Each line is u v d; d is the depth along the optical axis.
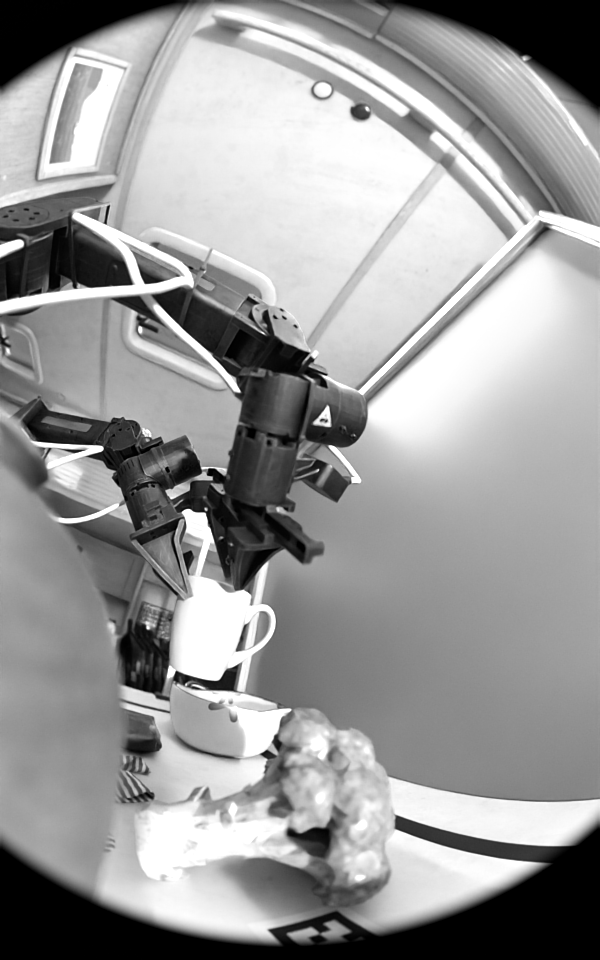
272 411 0.216
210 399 1.320
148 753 0.265
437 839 0.112
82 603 0.058
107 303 0.951
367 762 0.124
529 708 0.203
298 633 0.702
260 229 0.729
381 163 0.524
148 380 1.267
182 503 0.359
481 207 0.544
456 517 0.446
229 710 0.356
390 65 0.283
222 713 0.351
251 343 0.245
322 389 0.230
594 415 0.268
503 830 0.094
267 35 0.241
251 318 0.237
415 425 0.647
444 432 0.550
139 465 0.354
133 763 0.211
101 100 0.283
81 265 0.189
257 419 0.219
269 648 0.790
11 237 0.116
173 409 1.401
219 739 0.330
